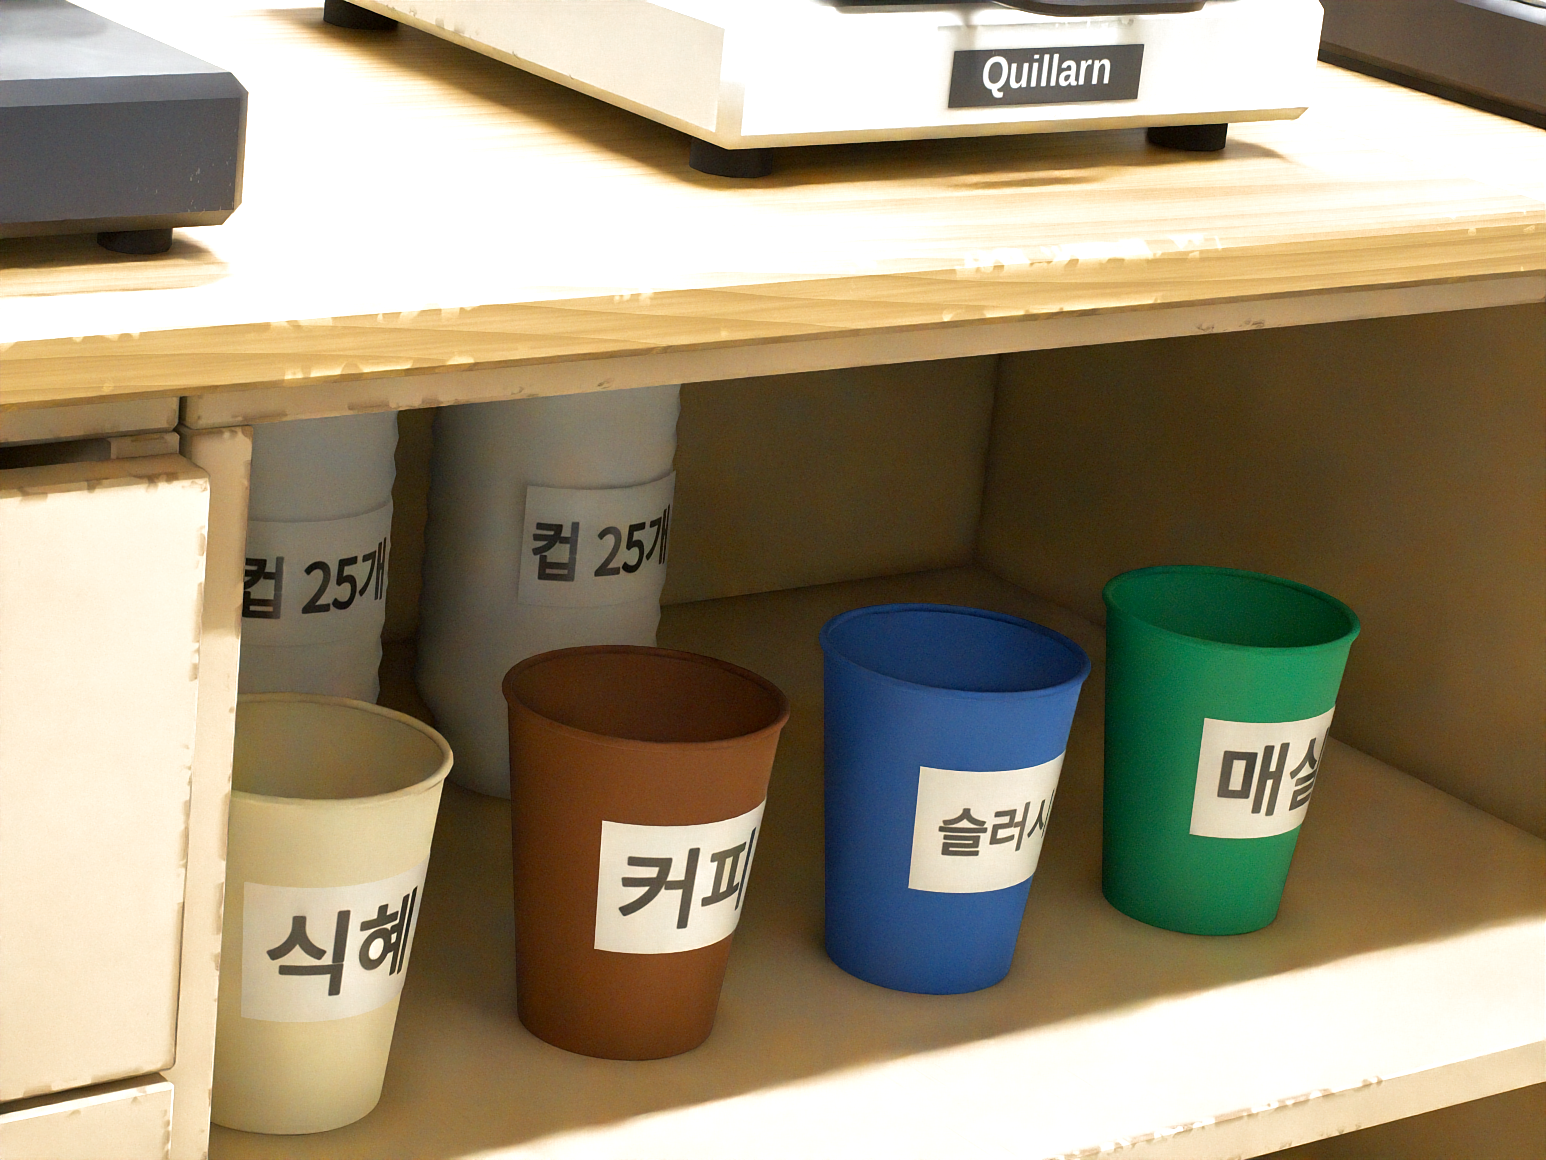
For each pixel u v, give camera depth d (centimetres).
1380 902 145.7
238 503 96.3
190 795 95.9
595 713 130.1
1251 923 141.5
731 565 171.5
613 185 107.4
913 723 129.8
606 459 142.2
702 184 108.6
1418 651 158.0
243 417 95.6
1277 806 139.6
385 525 138.2
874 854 132.2
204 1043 100.7
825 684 132.9
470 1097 122.8
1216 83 116.7
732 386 168.5
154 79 93.0
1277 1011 135.3
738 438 169.5
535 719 122.9
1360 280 112.6
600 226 102.7
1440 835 152.9
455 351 95.0
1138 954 138.8
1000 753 130.3
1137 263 107.3
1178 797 139.1
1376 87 133.1
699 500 169.3
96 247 95.4
